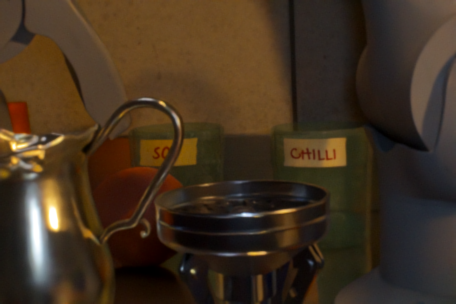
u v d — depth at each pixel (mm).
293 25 606
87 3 646
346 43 595
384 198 330
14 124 551
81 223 307
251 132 624
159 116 643
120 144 634
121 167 637
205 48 625
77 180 309
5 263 294
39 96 669
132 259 445
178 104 637
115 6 640
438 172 279
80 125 662
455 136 272
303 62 606
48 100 667
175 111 301
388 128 337
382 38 312
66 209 303
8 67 673
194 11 623
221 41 621
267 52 612
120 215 435
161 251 441
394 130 325
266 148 603
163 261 455
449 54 276
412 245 316
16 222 295
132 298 407
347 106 601
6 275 293
